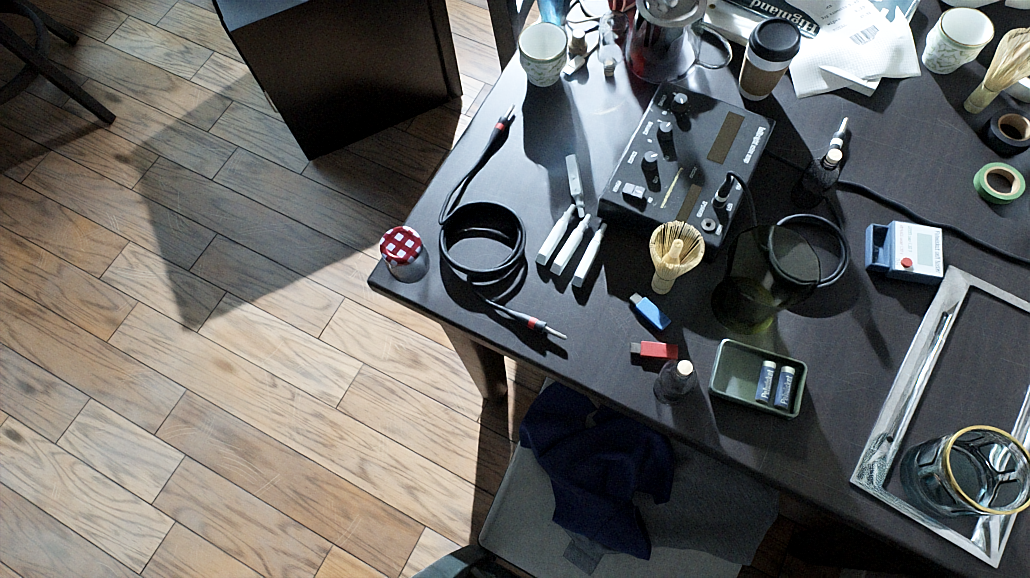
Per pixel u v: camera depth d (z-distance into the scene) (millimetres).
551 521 999
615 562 972
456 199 884
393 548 1434
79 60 2036
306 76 1567
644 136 847
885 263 809
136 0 2126
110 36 2069
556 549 983
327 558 1432
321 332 1641
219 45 2033
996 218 835
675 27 850
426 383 1577
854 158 880
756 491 992
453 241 859
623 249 843
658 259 708
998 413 740
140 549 1459
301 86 1586
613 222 847
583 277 814
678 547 955
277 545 1448
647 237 838
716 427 749
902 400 747
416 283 838
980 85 869
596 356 789
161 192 1829
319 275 1704
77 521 1489
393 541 1440
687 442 753
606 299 817
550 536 991
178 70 2001
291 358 1618
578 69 961
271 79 1527
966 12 890
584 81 952
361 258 1718
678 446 1017
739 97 928
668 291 814
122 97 1969
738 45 964
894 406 745
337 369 1601
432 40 1656
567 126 922
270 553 1442
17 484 1528
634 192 807
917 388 751
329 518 1465
